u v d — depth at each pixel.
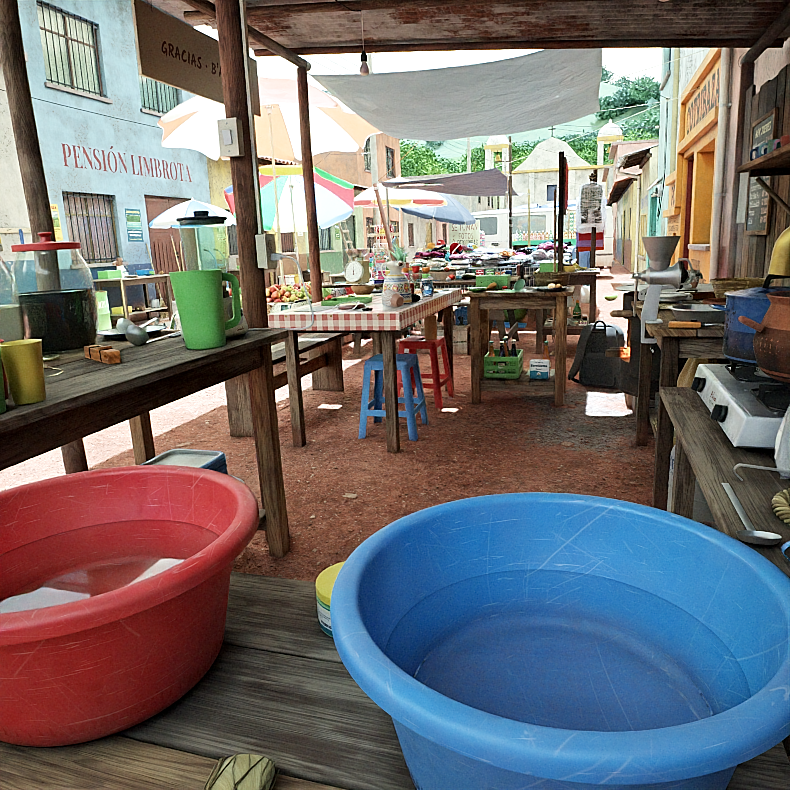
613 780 0.368
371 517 2.500
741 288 2.754
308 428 3.775
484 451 3.235
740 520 0.966
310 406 4.309
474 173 8.237
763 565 0.569
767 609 0.539
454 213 12.374
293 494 2.775
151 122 10.530
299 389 3.359
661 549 0.681
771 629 0.523
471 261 7.882
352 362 5.869
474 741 0.391
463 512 0.735
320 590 0.820
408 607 0.675
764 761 0.589
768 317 1.295
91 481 0.893
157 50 2.969
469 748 0.393
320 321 3.145
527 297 3.939
